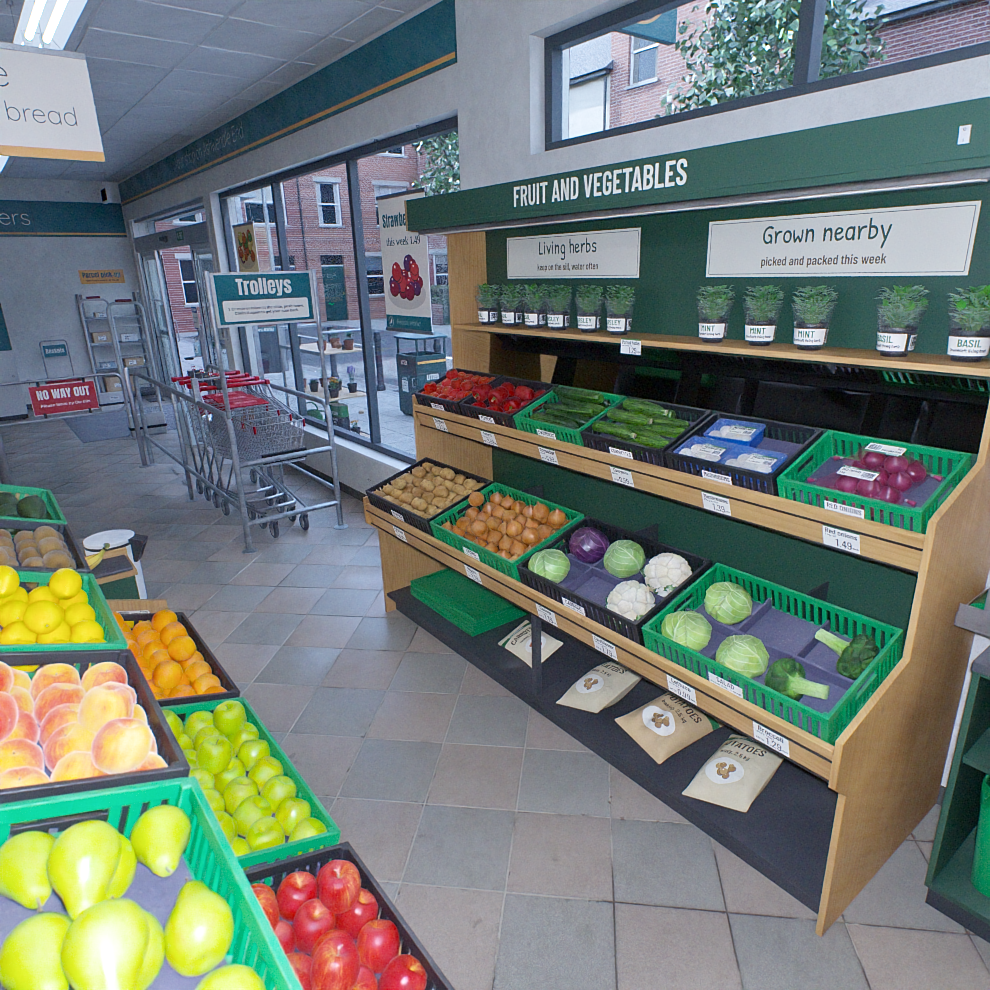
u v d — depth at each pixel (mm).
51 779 887
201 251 8051
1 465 6126
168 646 1980
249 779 1505
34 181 9519
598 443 2591
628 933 1953
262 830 1363
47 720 988
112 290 10406
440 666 3291
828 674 1872
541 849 2243
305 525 5020
